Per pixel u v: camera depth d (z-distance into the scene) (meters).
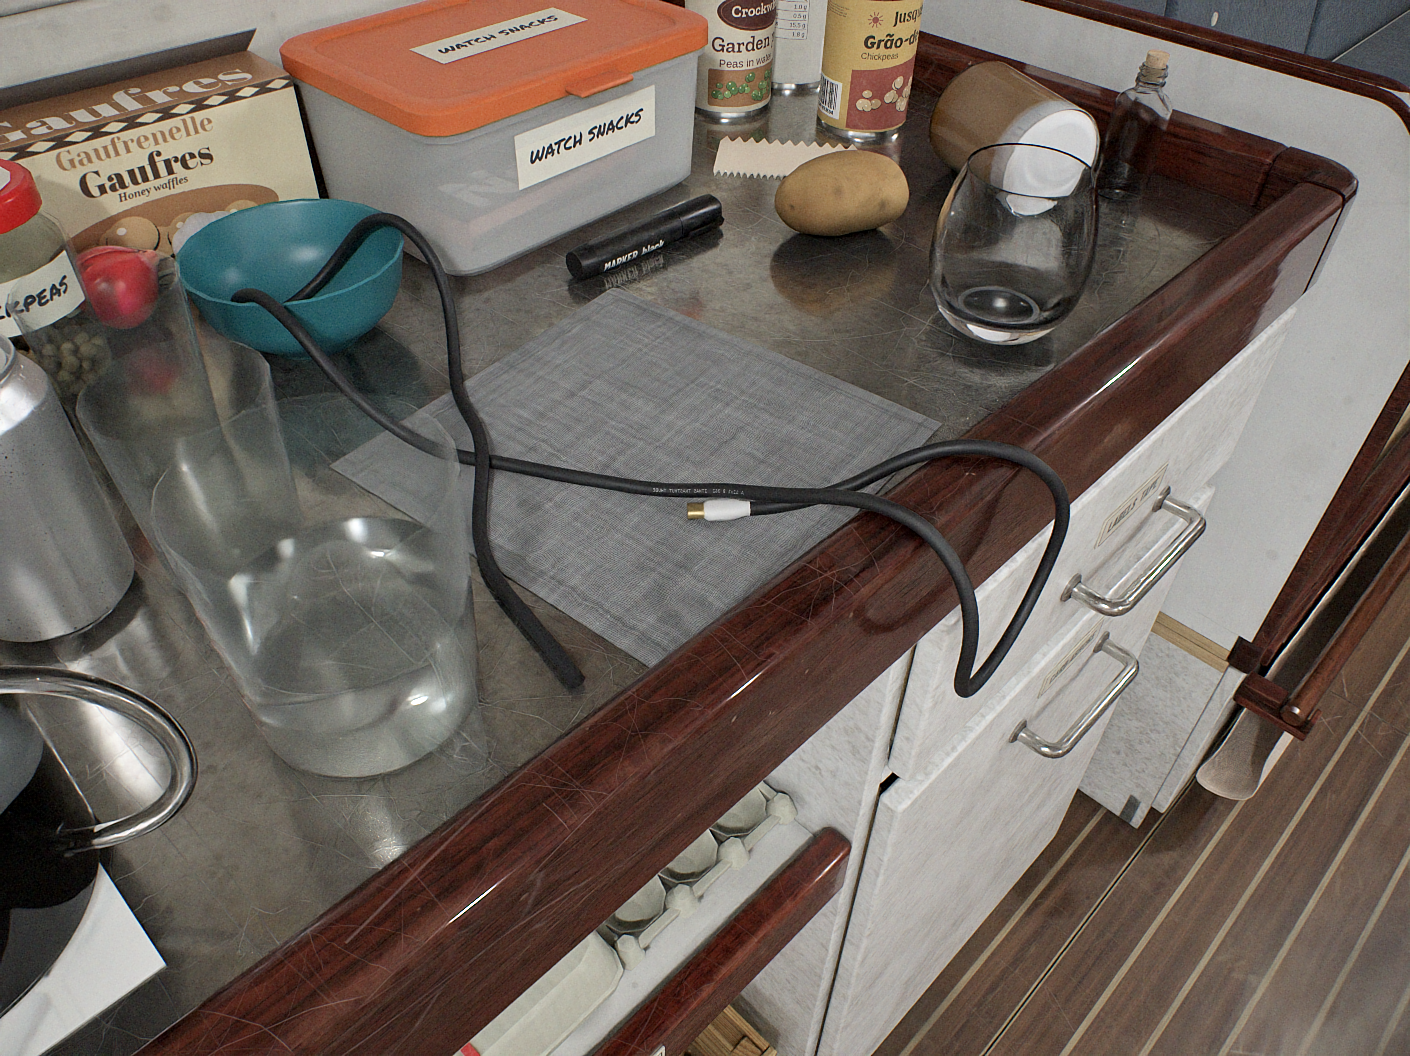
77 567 0.430
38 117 0.596
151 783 0.399
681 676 0.391
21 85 0.582
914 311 0.659
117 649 0.446
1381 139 0.836
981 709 0.745
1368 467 0.971
